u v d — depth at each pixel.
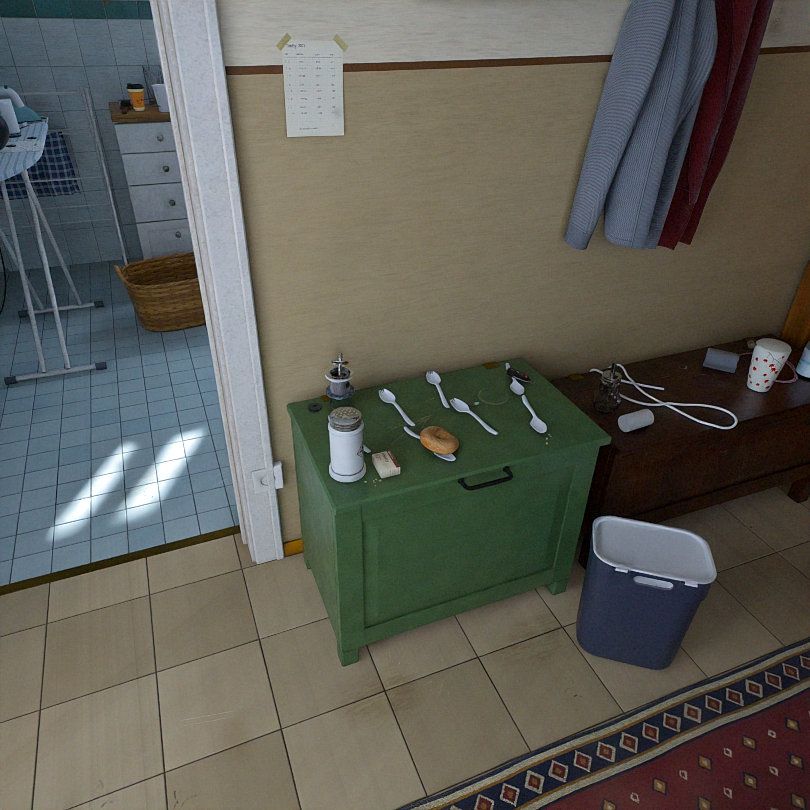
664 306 1.983
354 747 1.447
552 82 1.470
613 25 1.455
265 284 1.463
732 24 1.450
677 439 1.663
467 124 1.445
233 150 1.269
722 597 1.814
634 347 2.029
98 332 3.075
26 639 1.670
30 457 2.284
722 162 1.669
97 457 2.289
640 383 1.884
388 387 1.658
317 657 1.633
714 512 2.101
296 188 1.377
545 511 1.590
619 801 1.359
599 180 1.541
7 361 2.835
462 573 1.594
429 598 1.597
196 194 1.305
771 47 1.641
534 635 1.697
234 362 1.513
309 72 1.269
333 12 1.233
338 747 1.446
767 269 2.069
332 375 1.540
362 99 1.333
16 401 2.576
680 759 1.433
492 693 1.559
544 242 1.691
